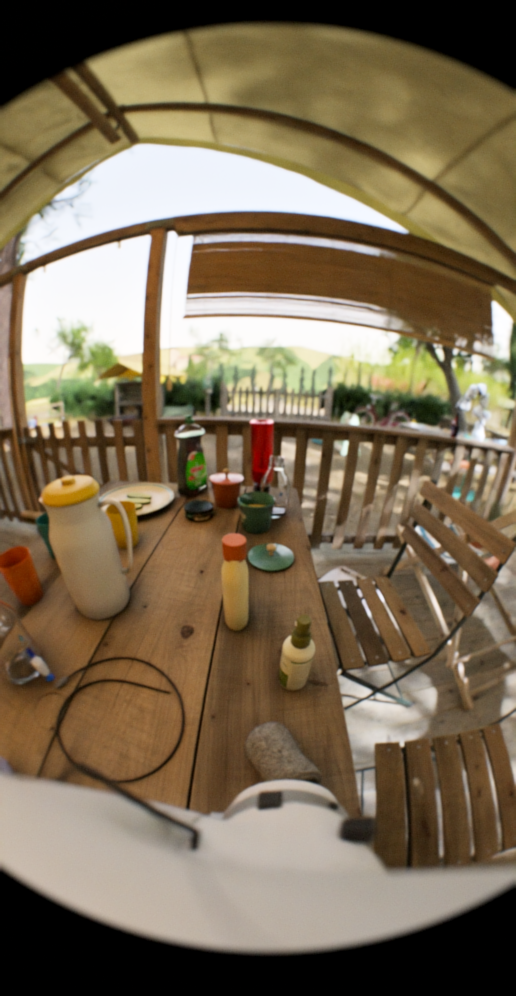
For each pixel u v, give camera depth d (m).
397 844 0.165
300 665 0.283
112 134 0.566
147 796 0.150
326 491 1.654
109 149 0.828
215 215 1.028
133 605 0.435
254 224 1.041
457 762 0.310
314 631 0.416
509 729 0.562
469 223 0.953
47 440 1.523
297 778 0.167
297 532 0.720
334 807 0.074
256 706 0.287
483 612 1.259
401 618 0.773
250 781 0.189
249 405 12.795
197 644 0.377
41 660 0.244
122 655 0.333
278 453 1.563
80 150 0.658
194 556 0.595
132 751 0.200
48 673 0.250
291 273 1.173
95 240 1.020
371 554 1.889
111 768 0.170
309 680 0.328
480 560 0.555
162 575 0.524
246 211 1.023
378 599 0.863
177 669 0.330
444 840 0.138
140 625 0.396
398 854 0.141
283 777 0.168
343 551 1.923
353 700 0.879
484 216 0.800
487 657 0.960
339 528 1.754
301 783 0.117
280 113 0.581
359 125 0.544
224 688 0.310
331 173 1.094
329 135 0.686
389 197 1.111
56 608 0.386
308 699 0.299
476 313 1.206
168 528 0.701
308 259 1.151
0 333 3.526
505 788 0.190
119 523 0.559
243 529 0.721
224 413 7.751
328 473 1.610
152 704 0.270
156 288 1.184
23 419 1.469
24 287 1.103
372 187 1.079
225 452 1.559
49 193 0.951
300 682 0.303
